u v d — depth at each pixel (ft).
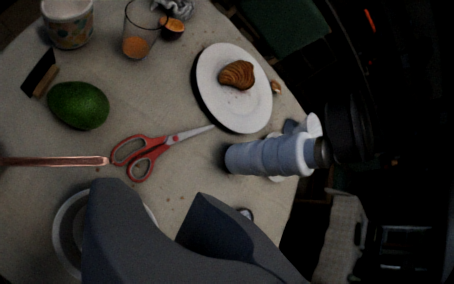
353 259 3.346
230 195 1.224
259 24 2.664
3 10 1.166
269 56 4.510
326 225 7.596
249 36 5.722
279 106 1.766
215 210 0.352
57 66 0.615
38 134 0.572
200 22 1.288
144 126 0.931
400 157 8.487
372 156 3.962
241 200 1.278
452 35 2.565
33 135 0.554
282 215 1.555
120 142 0.811
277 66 4.707
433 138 6.758
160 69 1.031
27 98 0.538
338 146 3.994
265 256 0.229
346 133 3.719
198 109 1.166
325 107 4.327
